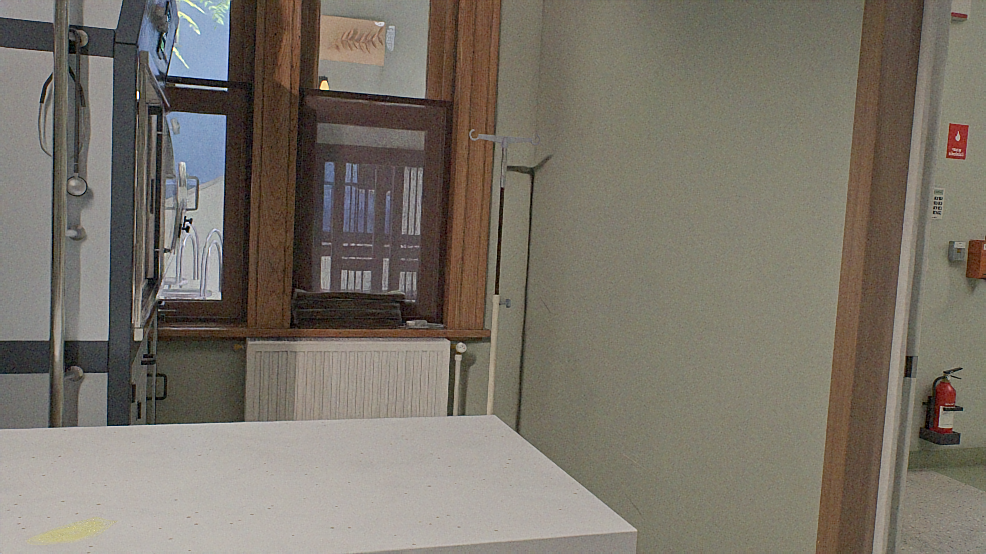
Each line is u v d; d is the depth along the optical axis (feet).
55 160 6.265
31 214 6.474
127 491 4.393
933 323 15.117
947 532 12.221
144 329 7.067
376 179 12.091
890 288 6.243
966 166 15.013
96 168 6.583
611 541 4.212
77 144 6.403
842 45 6.457
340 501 4.418
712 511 7.927
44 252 6.526
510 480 4.896
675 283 8.653
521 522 4.268
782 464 6.994
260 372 11.117
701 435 8.134
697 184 8.313
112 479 4.555
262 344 11.079
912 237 6.150
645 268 9.249
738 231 7.654
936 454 15.405
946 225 14.999
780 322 7.065
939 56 6.125
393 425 5.916
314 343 11.282
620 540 4.228
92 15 6.475
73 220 6.568
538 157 12.318
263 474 4.766
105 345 6.714
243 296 11.655
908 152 6.177
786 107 7.064
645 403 9.173
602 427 10.137
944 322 15.193
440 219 12.422
